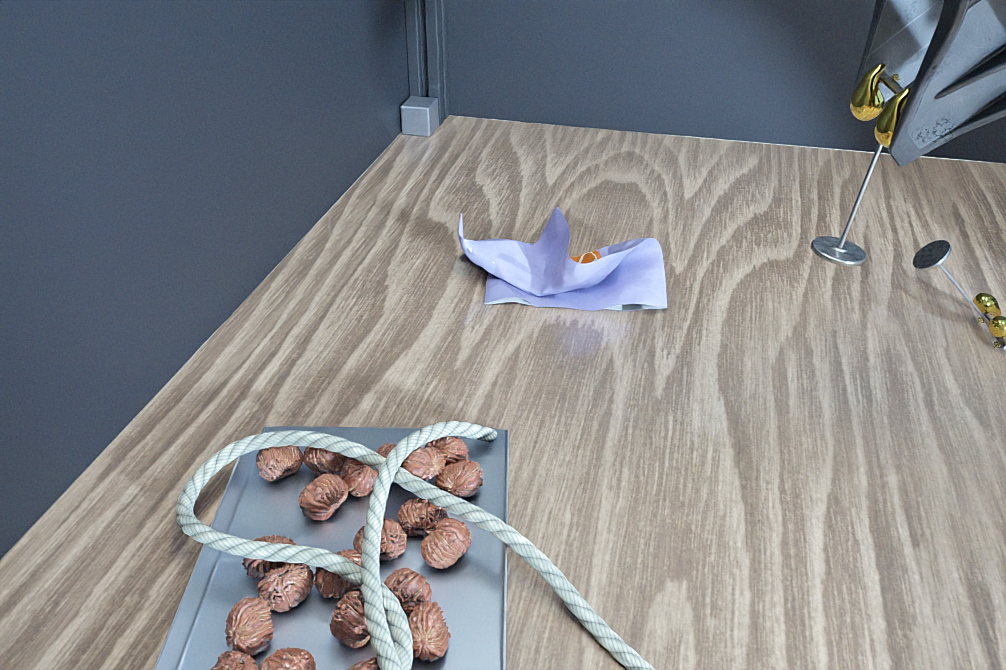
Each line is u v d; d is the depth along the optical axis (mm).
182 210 665
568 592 491
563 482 589
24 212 511
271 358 705
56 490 570
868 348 723
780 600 509
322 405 655
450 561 517
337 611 466
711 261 842
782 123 1075
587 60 1088
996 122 1021
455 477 561
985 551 542
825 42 1017
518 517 562
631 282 782
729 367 699
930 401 665
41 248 528
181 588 513
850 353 716
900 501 577
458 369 694
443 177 1001
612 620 497
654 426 638
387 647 430
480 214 923
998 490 586
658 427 637
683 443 623
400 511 548
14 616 497
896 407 659
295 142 832
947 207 944
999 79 416
